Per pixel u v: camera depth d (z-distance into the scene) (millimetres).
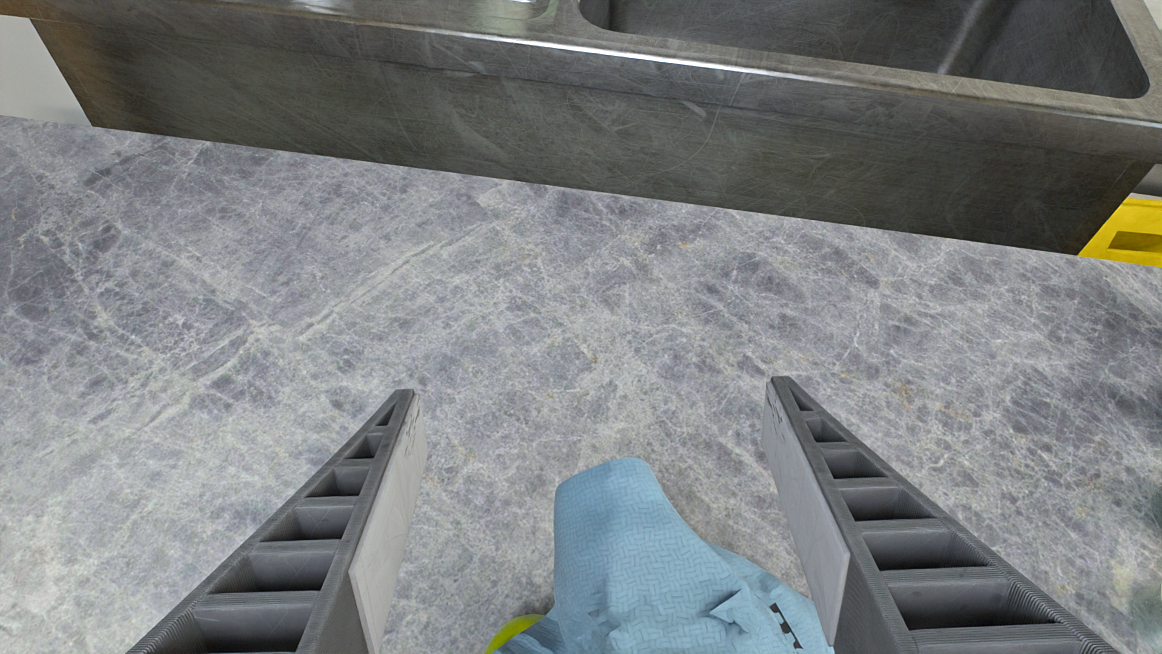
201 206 735
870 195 889
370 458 140
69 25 847
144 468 576
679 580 365
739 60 777
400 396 160
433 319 671
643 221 753
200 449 587
